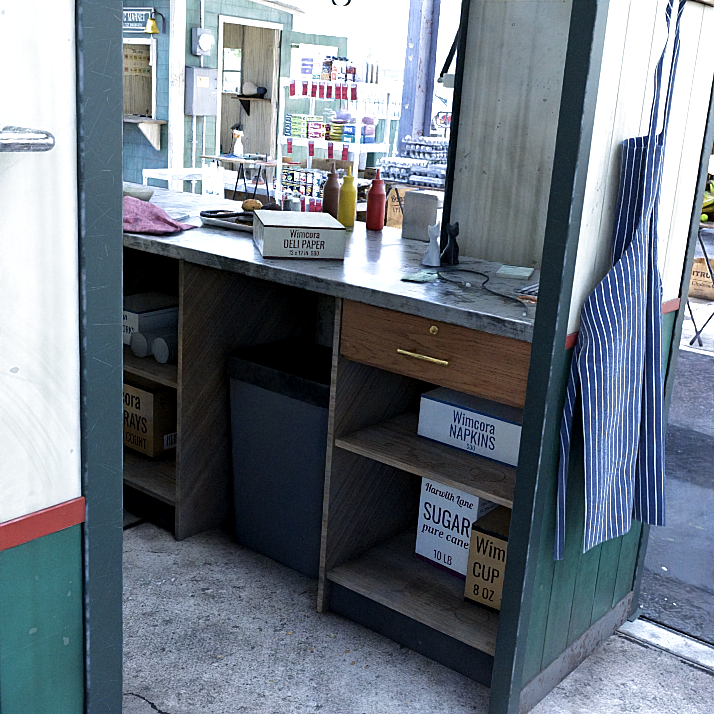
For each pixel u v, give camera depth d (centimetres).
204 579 269.4
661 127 207.9
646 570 292.6
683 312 243.3
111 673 112.3
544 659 222.5
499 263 269.2
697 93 220.1
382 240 296.6
